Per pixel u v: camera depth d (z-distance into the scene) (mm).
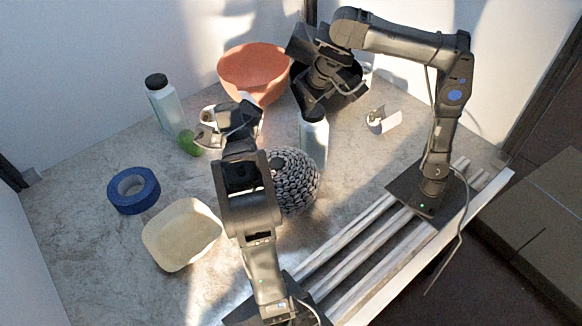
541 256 1762
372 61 1411
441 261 1738
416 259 940
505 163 1089
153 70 1218
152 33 1140
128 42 1107
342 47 718
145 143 1230
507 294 1760
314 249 964
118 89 1175
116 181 1067
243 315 826
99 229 1022
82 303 890
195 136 866
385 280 904
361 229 984
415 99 1328
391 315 1717
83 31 1005
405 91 1358
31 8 895
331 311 831
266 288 660
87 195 1099
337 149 1185
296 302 758
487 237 1918
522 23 916
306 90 822
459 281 1810
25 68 964
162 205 1067
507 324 1673
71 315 872
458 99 728
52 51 983
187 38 1231
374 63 1408
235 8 1286
